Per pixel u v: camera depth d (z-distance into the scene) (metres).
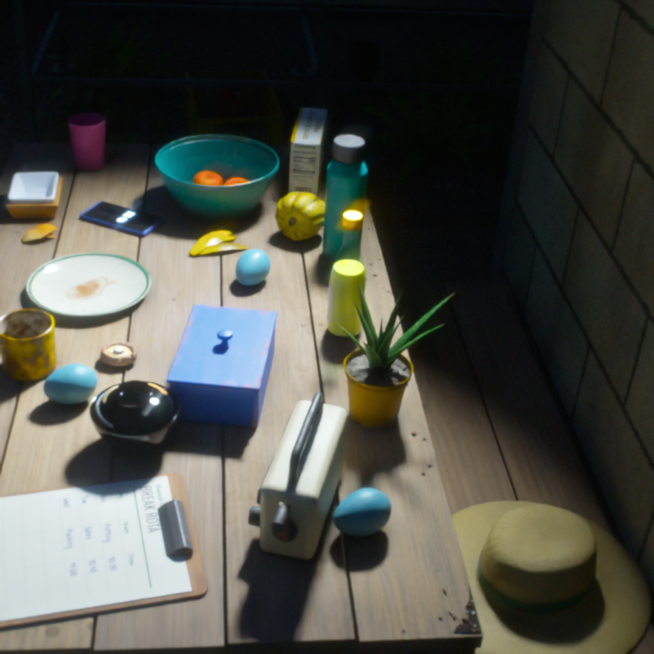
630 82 1.784
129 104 4.169
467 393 2.105
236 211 2.002
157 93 4.525
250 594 1.248
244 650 1.194
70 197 2.076
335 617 1.226
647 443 1.724
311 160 2.073
